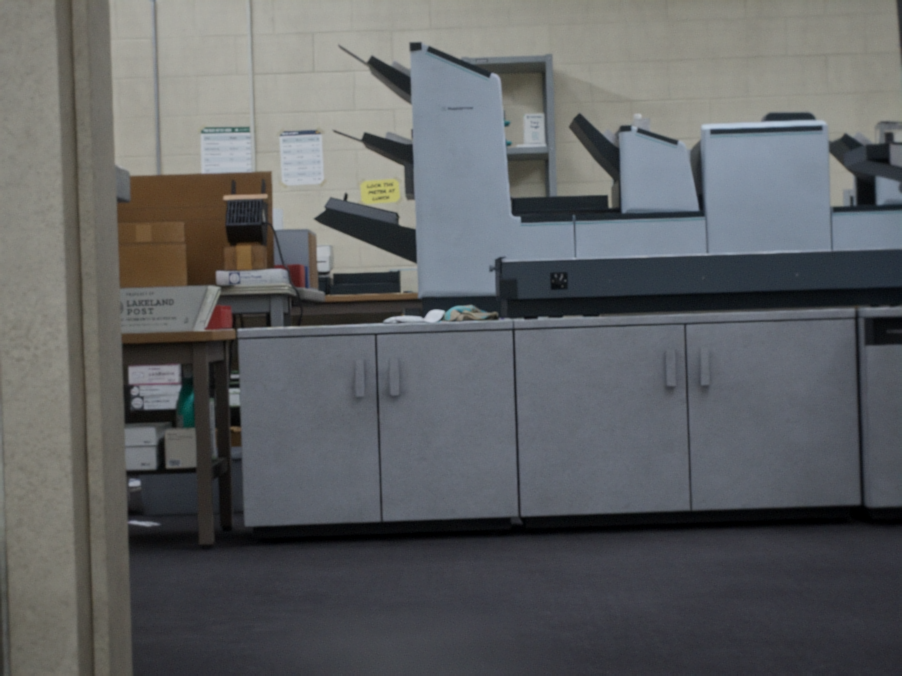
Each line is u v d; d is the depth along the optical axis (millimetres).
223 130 10412
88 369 1474
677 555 5023
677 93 10399
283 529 5584
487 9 10401
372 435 5531
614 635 3808
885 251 5581
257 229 6660
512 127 10405
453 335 5536
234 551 5437
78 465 1445
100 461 1475
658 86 10399
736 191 6607
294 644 3826
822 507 5631
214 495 6550
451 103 6609
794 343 5566
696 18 10396
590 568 4822
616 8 10397
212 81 10411
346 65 10407
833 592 4288
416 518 5536
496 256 6612
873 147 5600
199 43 10410
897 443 5488
